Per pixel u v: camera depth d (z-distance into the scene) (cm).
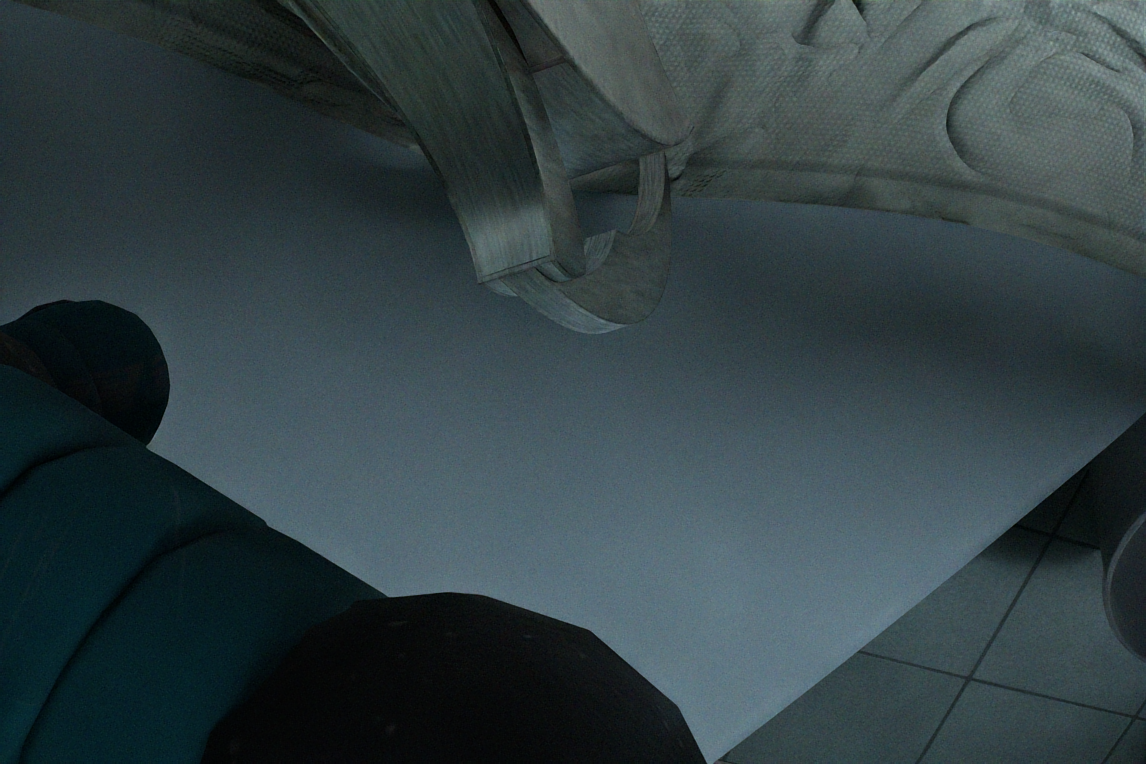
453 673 5.3
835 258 31.8
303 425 35.3
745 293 32.4
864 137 30.1
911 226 31.2
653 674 38.7
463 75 20.3
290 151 31.5
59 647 5.5
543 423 34.7
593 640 5.9
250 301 33.6
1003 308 32.1
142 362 11.9
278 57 30.2
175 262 33.2
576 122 23.3
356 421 35.1
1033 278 31.6
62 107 31.3
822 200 31.0
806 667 38.1
